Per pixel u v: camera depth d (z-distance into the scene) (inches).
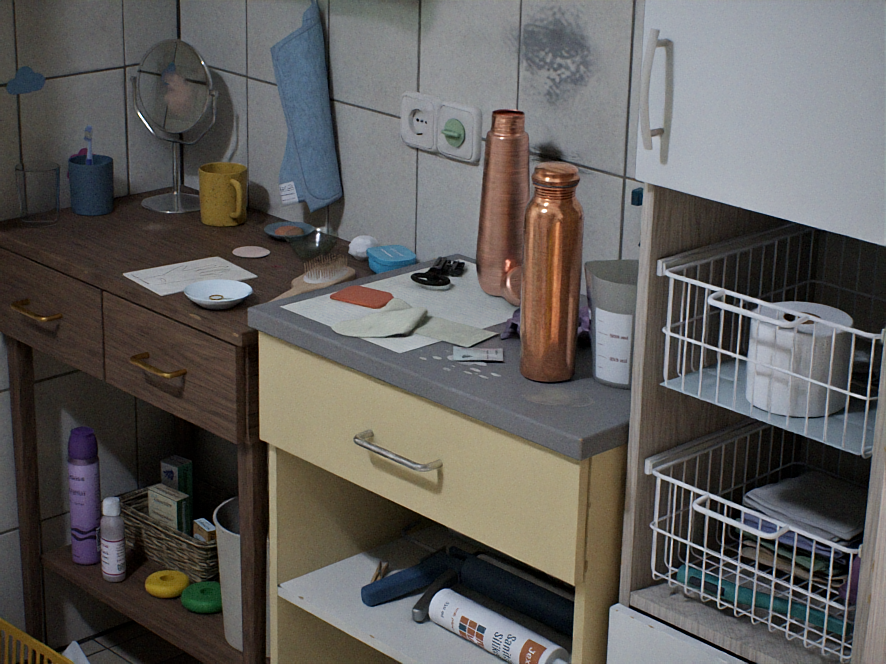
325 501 108.65
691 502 86.26
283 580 107.95
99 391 130.94
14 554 129.51
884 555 79.66
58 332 116.76
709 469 90.93
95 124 125.18
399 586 105.96
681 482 86.47
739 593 86.31
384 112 114.84
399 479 96.65
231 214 120.99
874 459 78.09
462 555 108.23
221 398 105.75
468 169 110.59
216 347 105.05
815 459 96.42
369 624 103.60
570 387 92.07
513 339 98.30
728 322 89.88
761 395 83.09
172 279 110.88
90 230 120.20
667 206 84.47
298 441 102.13
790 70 76.12
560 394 91.10
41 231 119.75
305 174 117.35
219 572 125.49
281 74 116.41
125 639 136.02
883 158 73.86
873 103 73.65
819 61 75.03
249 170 125.58
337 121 118.08
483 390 91.43
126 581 125.78
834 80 74.72
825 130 75.52
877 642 81.14
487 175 102.50
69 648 125.23
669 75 80.64
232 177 120.50
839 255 92.70
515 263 103.46
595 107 102.46
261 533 108.65
